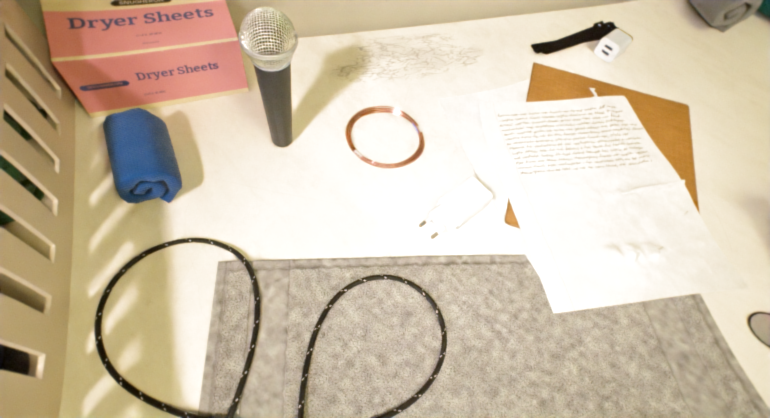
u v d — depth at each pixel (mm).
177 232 438
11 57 403
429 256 453
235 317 398
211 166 482
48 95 445
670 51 684
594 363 417
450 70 608
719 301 471
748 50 699
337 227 462
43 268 364
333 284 425
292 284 420
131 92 486
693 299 464
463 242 471
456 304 429
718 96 641
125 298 400
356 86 571
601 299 450
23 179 415
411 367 394
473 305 431
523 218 491
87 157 470
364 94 566
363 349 397
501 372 402
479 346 411
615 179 534
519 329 424
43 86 440
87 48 446
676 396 411
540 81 611
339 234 458
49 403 343
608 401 401
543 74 620
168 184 430
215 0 508
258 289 410
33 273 350
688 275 472
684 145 579
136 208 446
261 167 489
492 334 419
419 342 406
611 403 400
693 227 510
